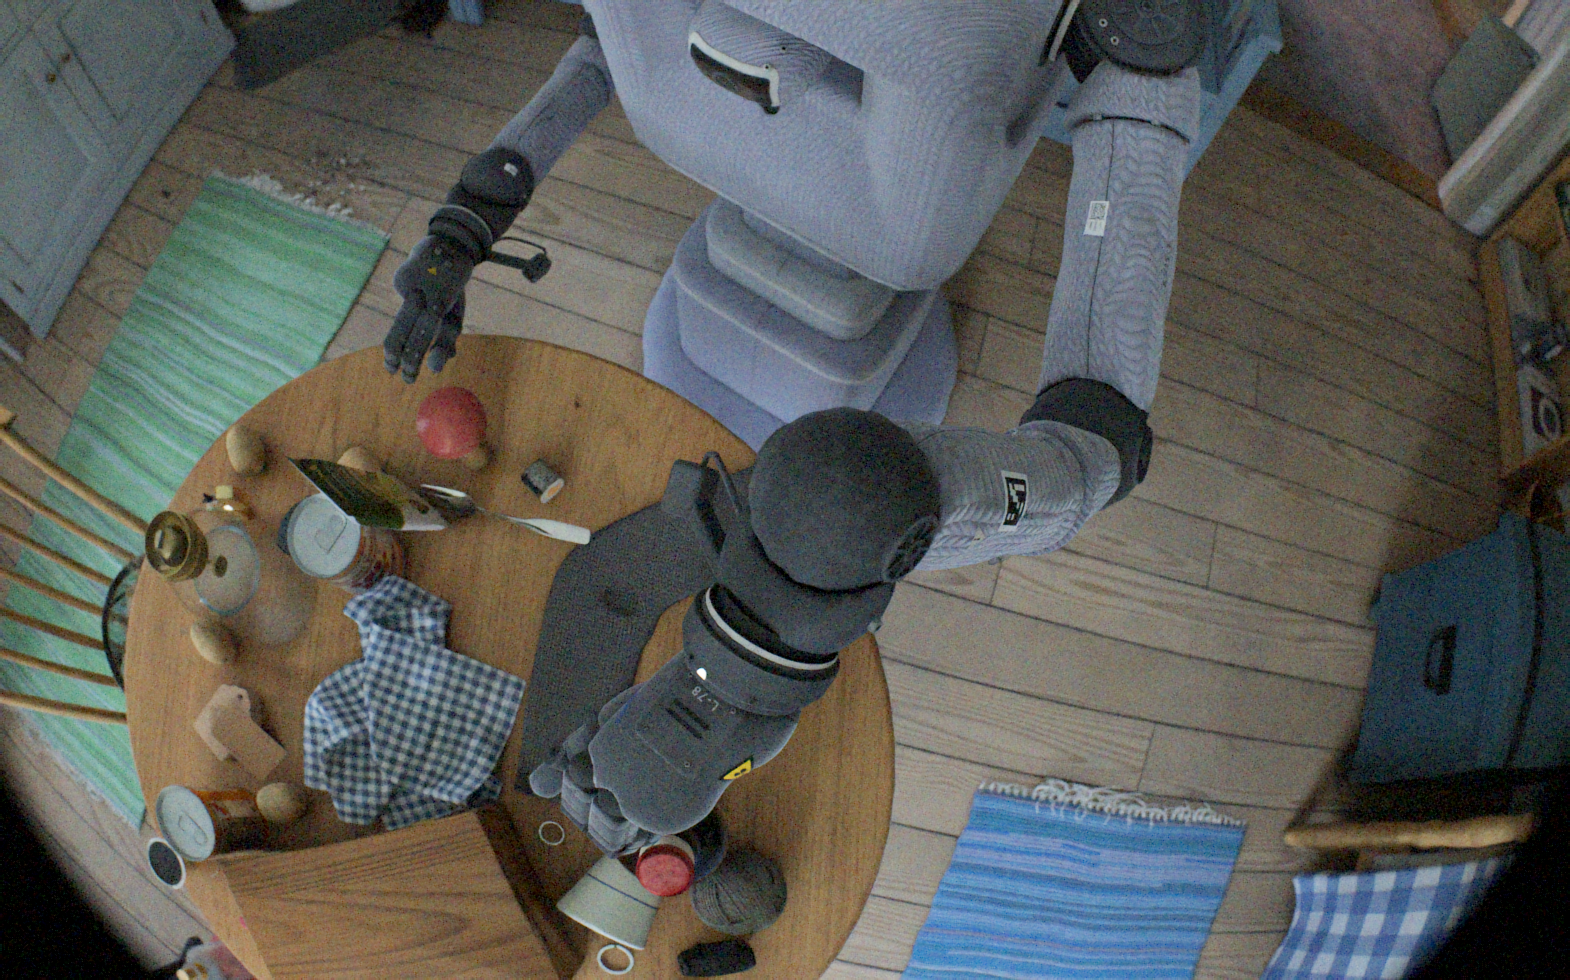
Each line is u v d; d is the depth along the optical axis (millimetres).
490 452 741
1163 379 1668
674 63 759
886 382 1402
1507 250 1791
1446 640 1091
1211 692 1362
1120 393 521
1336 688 1356
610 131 1859
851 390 1181
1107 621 1427
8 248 1298
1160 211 524
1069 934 1131
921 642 1399
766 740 308
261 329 1568
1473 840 674
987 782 1282
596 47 899
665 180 1804
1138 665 1388
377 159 1793
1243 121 2061
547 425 765
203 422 1458
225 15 2034
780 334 1146
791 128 740
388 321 1607
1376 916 770
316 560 585
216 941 780
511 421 764
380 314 1613
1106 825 1236
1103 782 1282
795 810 622
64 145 1416
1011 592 1448
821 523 284
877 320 1161
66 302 1553
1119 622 1427
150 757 554
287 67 1922
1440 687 1045
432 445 646
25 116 1240
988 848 1219
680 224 1756
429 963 451
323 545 592
